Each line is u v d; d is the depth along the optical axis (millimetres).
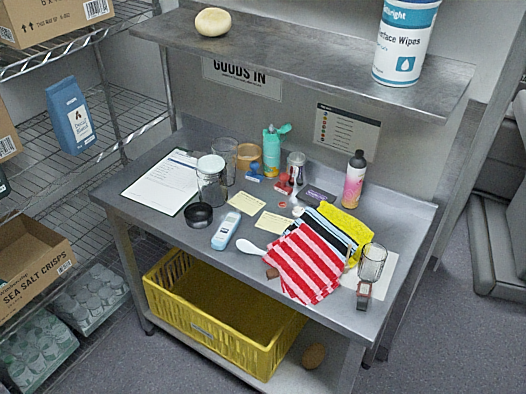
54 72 1670
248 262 1207
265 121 1519
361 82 1030
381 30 967
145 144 2009
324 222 1212
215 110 1625
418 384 1866
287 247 1195
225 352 1692
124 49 1711
